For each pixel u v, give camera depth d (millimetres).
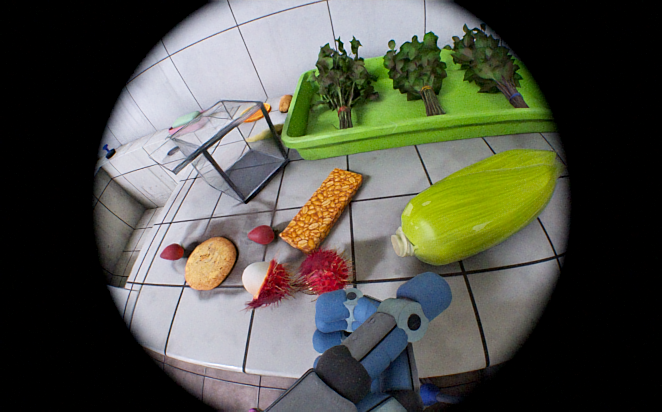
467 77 356
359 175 260
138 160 582
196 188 342
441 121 247
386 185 260
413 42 317
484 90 341
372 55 449
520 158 166
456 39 355
